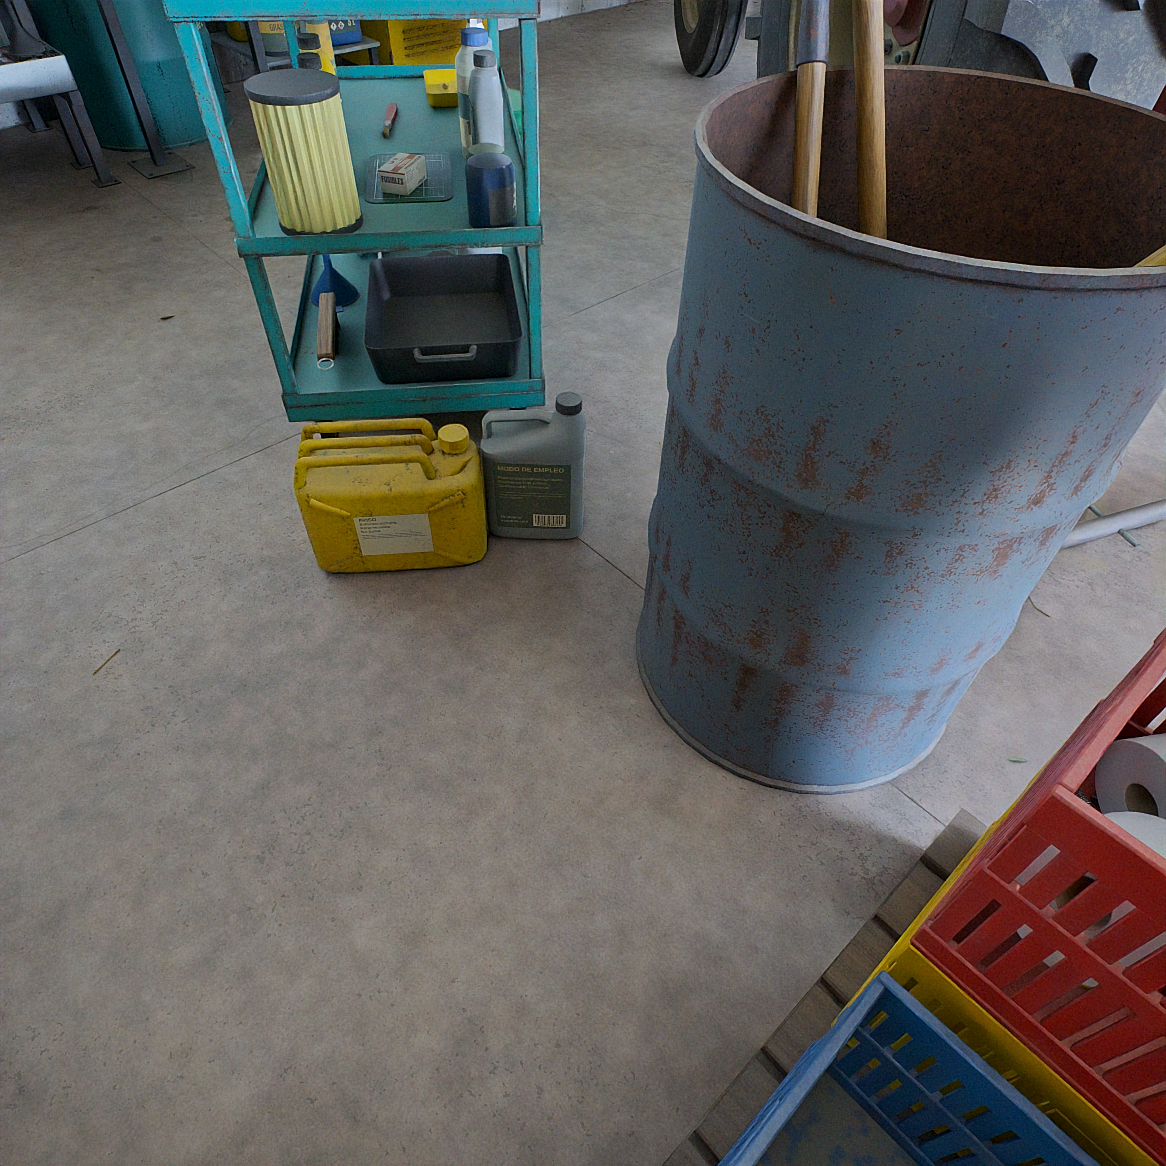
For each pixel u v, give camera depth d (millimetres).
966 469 799
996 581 943
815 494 871
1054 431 769
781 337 789
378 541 1528
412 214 1579
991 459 788
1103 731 537
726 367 875
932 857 1071
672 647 1257
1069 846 516
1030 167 1045
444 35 3600
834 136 1076
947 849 1079
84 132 2741
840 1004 965
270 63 3196
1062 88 979
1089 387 735
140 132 3042
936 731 1282
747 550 991
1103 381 735
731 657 1135
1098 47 1445
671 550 1154
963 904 630
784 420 842
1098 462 841
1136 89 1513
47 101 3255
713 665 1177
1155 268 647
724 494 972
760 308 794
